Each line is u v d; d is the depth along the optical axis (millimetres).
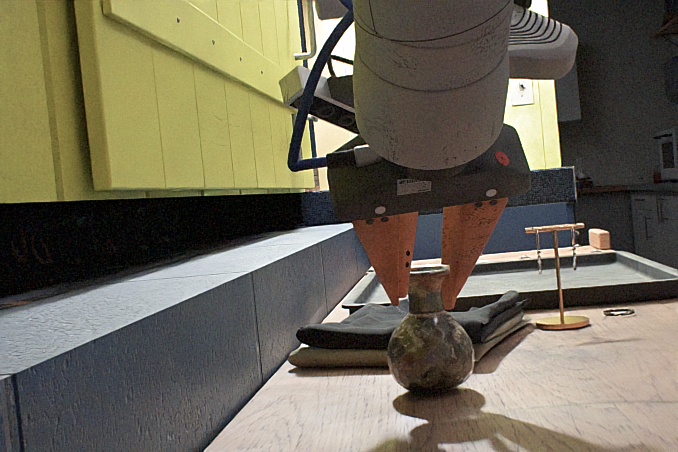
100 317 492
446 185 474
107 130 729
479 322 718
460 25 364
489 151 476
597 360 691
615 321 862
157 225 1599
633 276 1176
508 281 1258
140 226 1515
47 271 1073
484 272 1379
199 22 1019
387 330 743
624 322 852
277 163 1462
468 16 361
